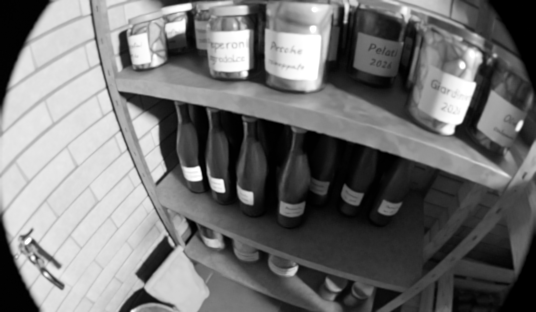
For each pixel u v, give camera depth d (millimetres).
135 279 727
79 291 469
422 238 564
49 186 372
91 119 455
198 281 821
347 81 376
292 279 863
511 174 211
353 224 614
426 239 709
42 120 323
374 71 343
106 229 572
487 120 227
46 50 275
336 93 337
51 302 359
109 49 399
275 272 847
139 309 636
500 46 327
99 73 434
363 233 591
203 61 445
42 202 357
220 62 337
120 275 647
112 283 612
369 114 295
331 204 666
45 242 363
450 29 183
